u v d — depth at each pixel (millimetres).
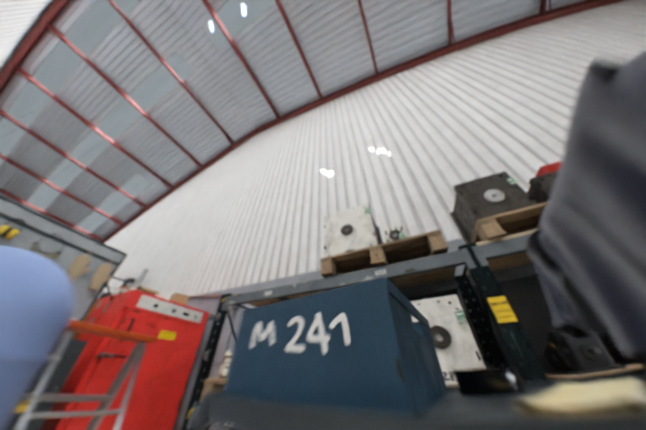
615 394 177
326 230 1892
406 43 4784
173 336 2263
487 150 2418
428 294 1615
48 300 547
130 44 5446
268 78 6330
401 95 4286
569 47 2759
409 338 330
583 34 2782
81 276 1966
